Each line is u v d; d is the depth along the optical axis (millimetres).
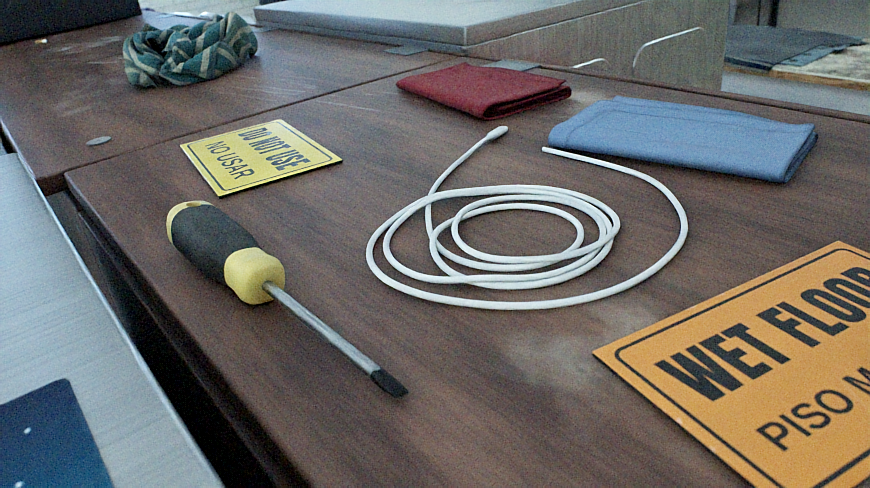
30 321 267
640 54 1044
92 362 235
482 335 284
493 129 536
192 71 828
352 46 952
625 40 1014
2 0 1530
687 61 1139
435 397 251
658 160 428
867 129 455
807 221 344
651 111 499
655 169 428
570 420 233
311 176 483
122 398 215
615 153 445
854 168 398
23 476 184
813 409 219
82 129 691
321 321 288
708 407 226
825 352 244
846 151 423
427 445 229
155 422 202
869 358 238
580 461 215
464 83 638
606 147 448
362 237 383
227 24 905
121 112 741
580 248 328
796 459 201
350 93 697
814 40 2458
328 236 389
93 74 1000
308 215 419
